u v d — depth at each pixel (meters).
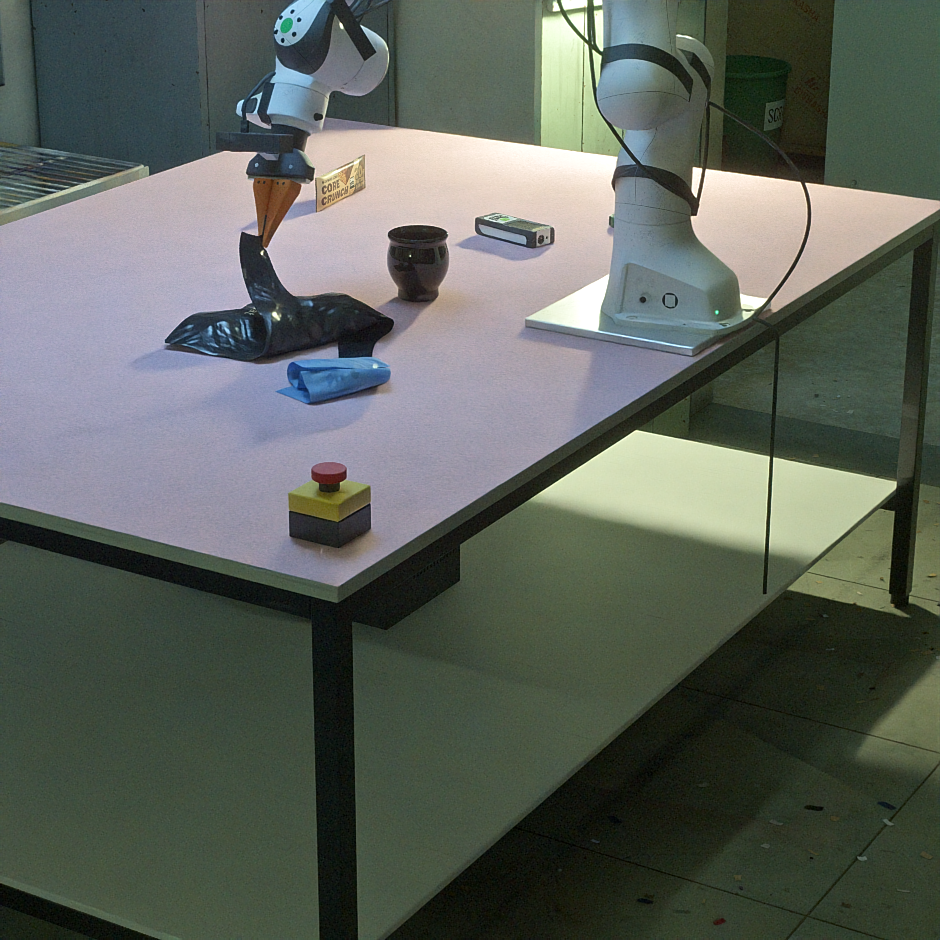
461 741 3.285
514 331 3.332
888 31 6.542
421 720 3.345
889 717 3.853
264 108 3.322
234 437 2.923
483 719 3.348
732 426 5.163
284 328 3.211
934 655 4.074
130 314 3.405
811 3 7.245
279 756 3.242
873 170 6.695
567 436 2.928
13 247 3.741
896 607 4.262
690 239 3.320
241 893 2.907
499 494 2.777
